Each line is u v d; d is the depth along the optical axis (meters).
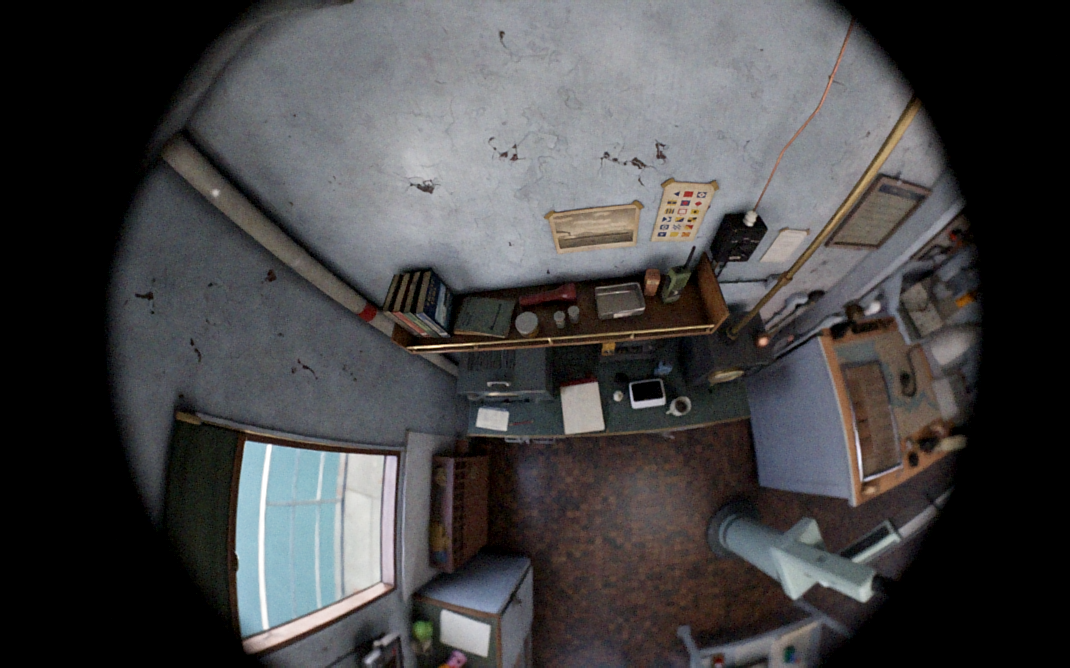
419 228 0.662
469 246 0.742
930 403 0.597
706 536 1.416
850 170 0.361
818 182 0.427
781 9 0.150
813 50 0.183
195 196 0.301
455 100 0.367
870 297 0.849
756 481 1.510
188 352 0.316
